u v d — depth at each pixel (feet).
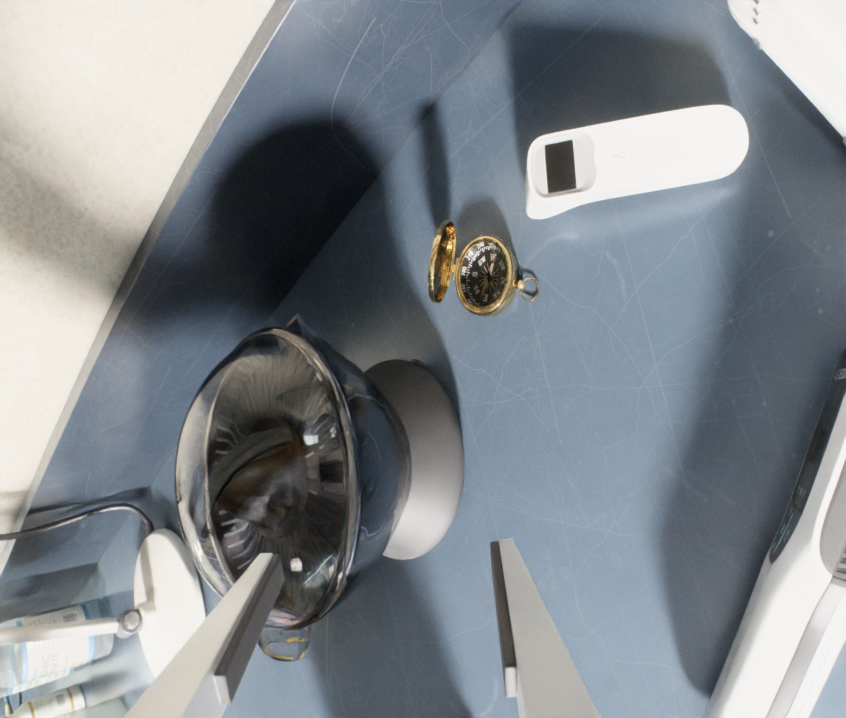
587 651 1.054
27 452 1.607
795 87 0.876
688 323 0.978
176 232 1.210
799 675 0.689
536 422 1.151
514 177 1.211
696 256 0.974
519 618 0.271
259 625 0.305
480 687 1.193
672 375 0.991
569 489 1.099
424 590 1.298
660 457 0.996
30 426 1.519
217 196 1.199
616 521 1.038
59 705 2.473
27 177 0.949
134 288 1.266
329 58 1.076
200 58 0.983
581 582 1.072
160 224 1.184
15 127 0.864
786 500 0.861
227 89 1.047
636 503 1.017
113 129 0.988
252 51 1.003
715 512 0.931
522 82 1.209
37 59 0.804
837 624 0.667
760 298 0.904
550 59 1.170
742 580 0.895
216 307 1.508
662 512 0.987
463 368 1.265
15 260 1.069
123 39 0.869
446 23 1.160
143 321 1.376
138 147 1.052
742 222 0.927
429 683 1.276
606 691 1.025
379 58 1.144
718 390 0.940
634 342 1.037
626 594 1.016
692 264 0.978
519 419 1.175
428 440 1.156
